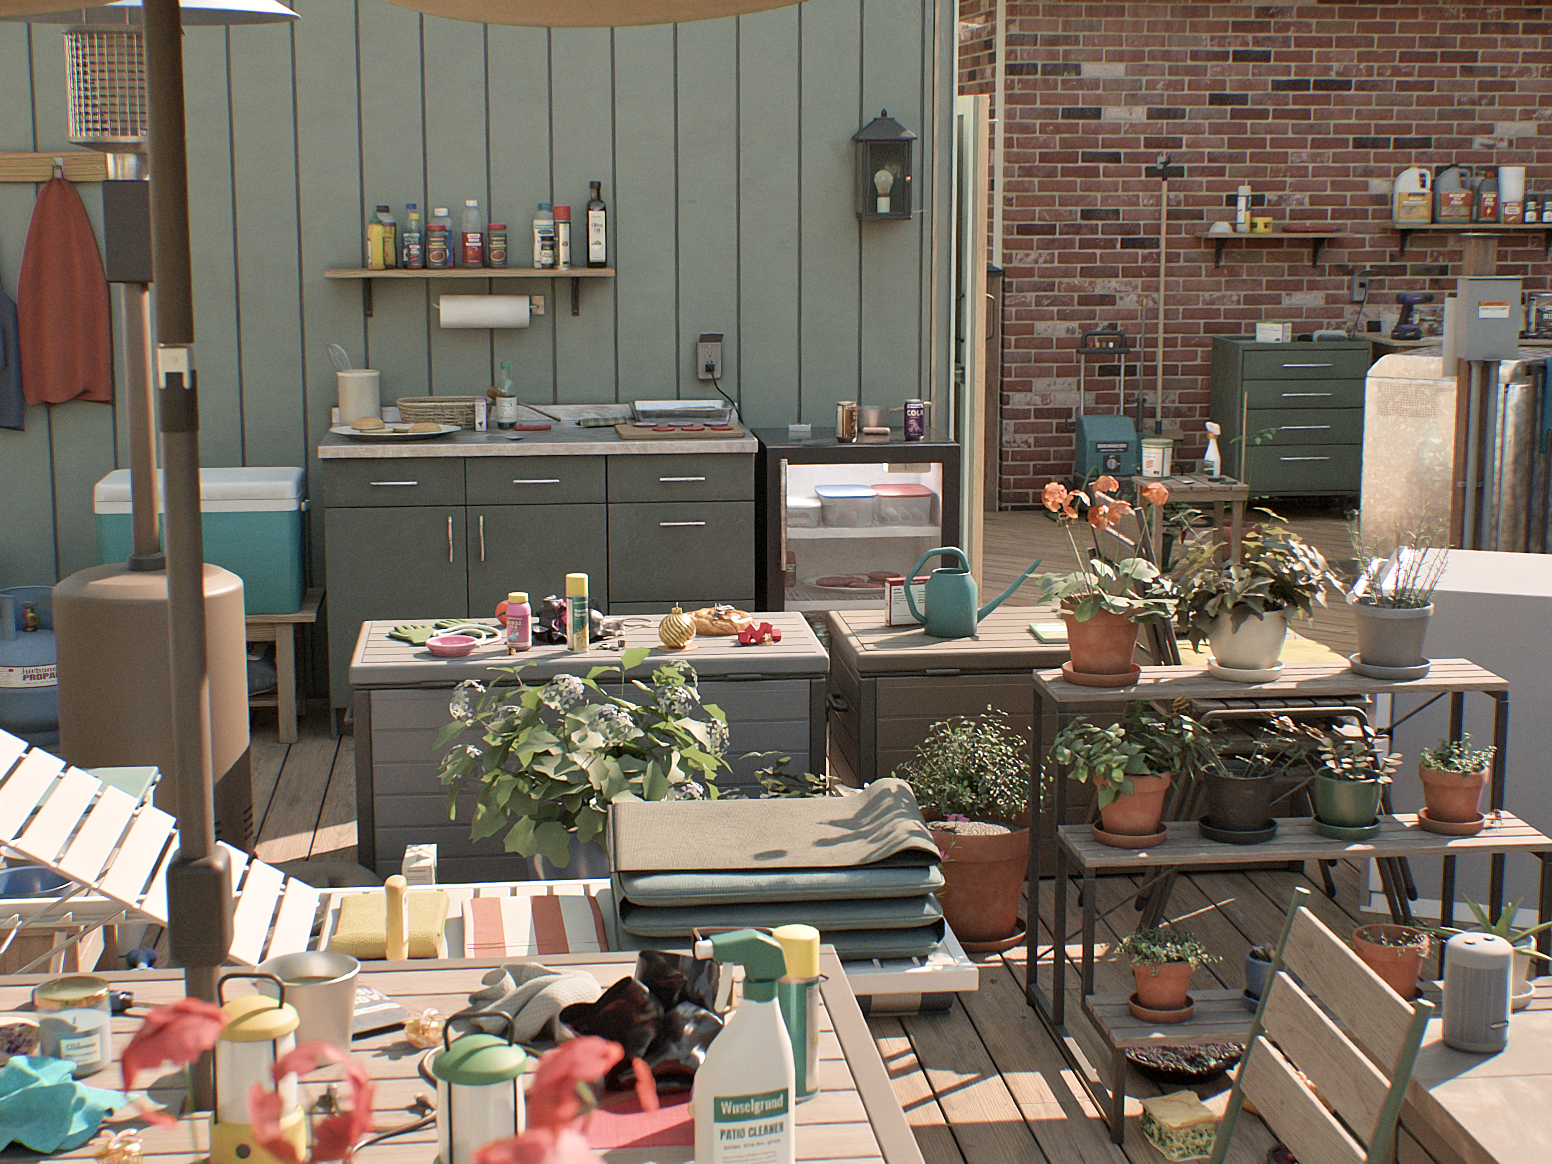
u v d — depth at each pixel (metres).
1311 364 11.505
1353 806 4.613
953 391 7.970
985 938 5.407
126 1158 2.476
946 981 4.256
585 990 2.827
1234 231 11.977
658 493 7.314
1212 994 4.537
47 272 7.516
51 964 4.639
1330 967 2.802
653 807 4.650
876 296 7.899
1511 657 5.476
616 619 5.954
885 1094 2.648
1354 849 4.572
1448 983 3.076
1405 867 5.242
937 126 7.827
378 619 7.280
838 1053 2.771
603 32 7.654
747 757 5.778
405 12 7.574
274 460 7.763
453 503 7.247
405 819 5.707
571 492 7.283
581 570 7.327
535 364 7.808
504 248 7.660
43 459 7.678
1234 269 12.010
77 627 5.677
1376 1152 2.575
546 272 7.564
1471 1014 3.054
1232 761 4.714
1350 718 7.632
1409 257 12.104
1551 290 12.223
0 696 7.160
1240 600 4.773
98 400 7.627
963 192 8.312
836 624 6.148
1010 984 5.185
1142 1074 4.659
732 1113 2.363
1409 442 9.599
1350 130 11.957
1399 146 12.000
